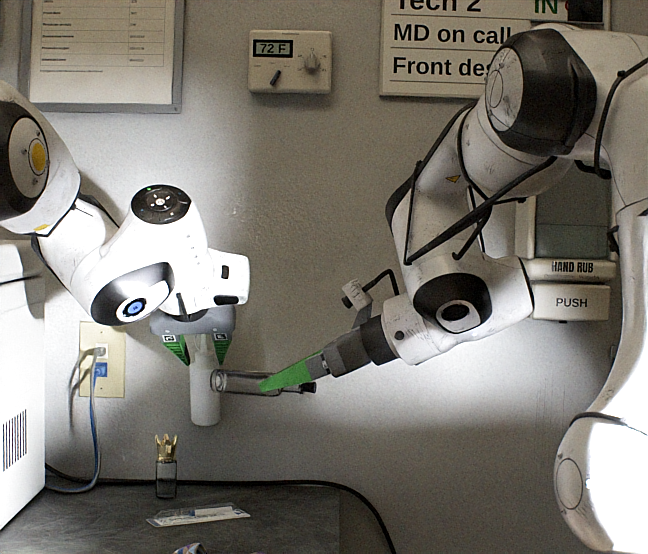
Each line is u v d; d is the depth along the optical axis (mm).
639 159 742
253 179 1544
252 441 1565
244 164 1544
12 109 857
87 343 1558
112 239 1226
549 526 1561
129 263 1216
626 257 752
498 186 1018
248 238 1549
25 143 852
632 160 748
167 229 1212
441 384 1553
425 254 1187
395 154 1538
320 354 1300
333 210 1544
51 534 1275
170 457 1461
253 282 1552
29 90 1539
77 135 1547
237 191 1546
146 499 1458
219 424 1564
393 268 1546
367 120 1536
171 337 1444
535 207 1434
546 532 1561
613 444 664
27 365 1375
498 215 1539
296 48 1507
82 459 1572
